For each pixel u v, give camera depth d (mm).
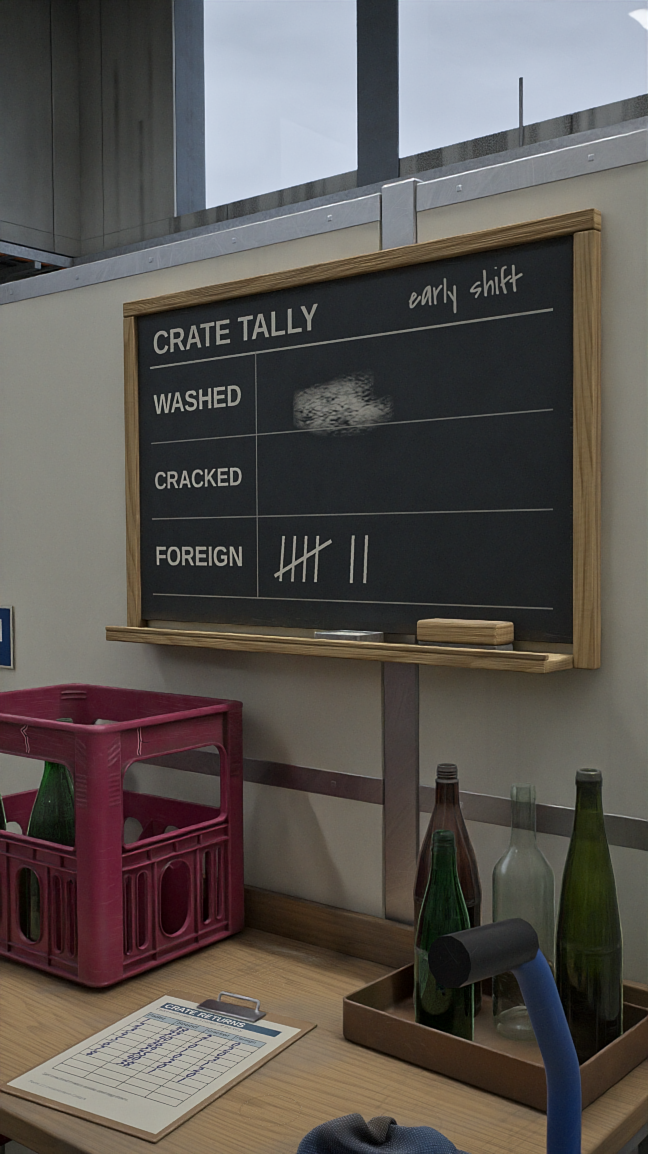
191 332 1809
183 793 1879
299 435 1676
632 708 1383
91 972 1501
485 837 1519
